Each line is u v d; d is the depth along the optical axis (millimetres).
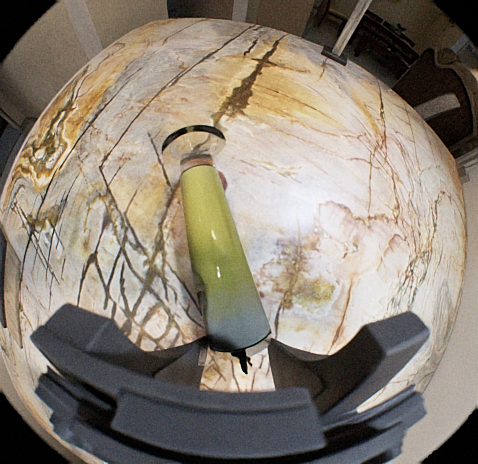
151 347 138
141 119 176
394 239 187
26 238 129
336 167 191
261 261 164
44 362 96
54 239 140
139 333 139
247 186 175
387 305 171
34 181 143
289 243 170
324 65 236
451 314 187
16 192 133
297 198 178
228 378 141
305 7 625
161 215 161
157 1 218
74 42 157
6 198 125
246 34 235
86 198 154
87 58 259
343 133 203
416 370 158
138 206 160
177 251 158
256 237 167
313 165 187
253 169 178
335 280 169
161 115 179
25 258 124
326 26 1719
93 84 181
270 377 145
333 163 192
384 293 173
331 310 163
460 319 172
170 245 158
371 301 170
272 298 160
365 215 186
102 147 165
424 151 237
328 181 186
